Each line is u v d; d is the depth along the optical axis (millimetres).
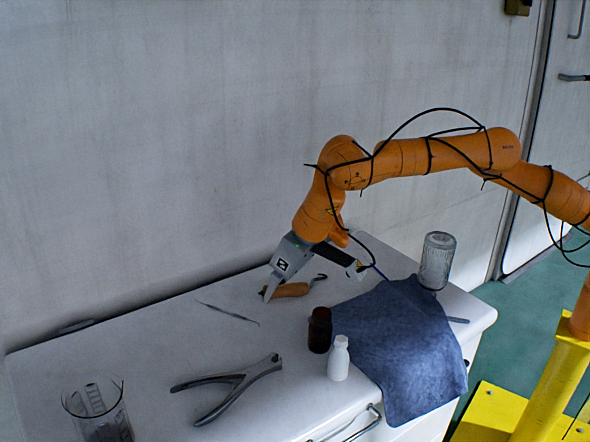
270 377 853
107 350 898
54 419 730
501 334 1846
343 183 783
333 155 793
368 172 781
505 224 2060
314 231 882
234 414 773
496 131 826
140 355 891
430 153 806
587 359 1057
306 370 871
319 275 1156
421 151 806
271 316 1013
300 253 899
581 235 2631
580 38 1768
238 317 1004
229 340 941
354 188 797
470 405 1501
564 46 1697
